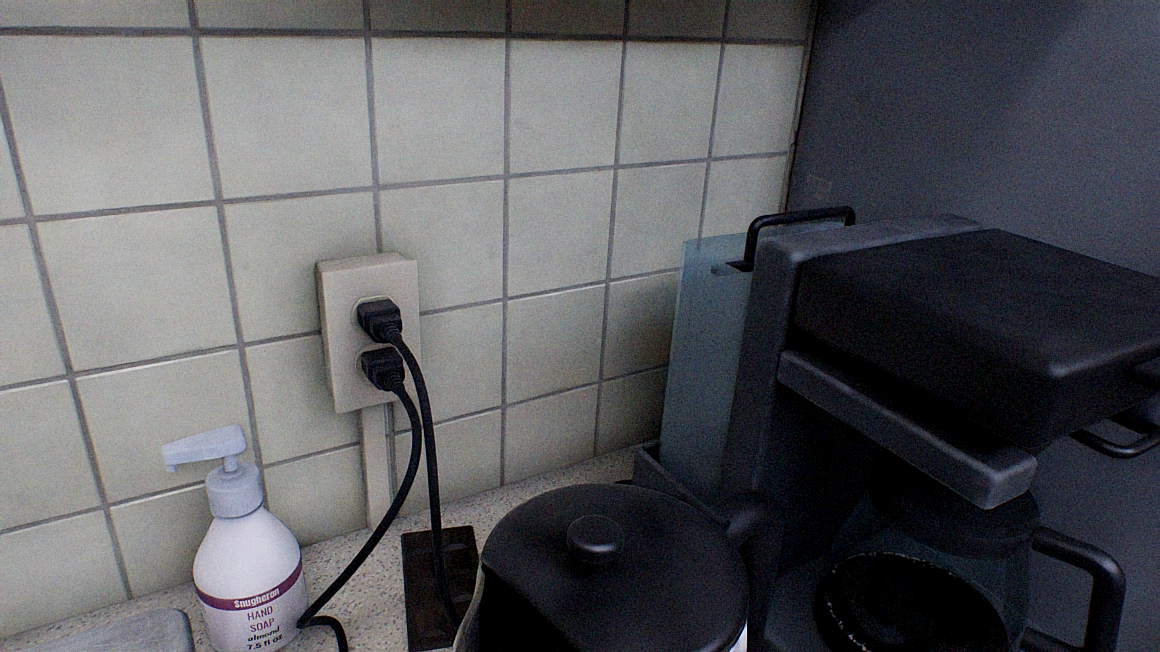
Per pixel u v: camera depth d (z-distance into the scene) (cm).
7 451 48.3
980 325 34.5
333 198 53.4
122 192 46.2
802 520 54.6
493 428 69.4
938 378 36.0
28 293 45.6
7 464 48.6
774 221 52.4
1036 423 32.2
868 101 67.5
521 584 30.8
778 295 44.8
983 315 35.7
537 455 73.6
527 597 30.3
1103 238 52.8
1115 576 40.9
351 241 55.3
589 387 73.8
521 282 64.7
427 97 54.2
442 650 54.0
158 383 51.9
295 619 53.5
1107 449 36.1
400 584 59.8
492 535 33.5
